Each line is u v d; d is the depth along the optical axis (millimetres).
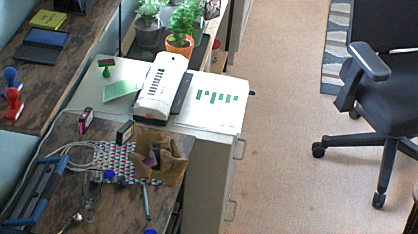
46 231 2034
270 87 3928
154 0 3046
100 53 2899
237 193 3273
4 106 1722
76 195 2152
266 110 3767
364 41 3271
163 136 2395
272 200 3258
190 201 2626
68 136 2354
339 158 3522
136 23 2985
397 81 3217
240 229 3104
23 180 2174
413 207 2388
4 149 2061
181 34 2807
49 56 1891
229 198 2970
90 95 2564
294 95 3891
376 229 3175
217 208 2623
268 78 3992
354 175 3436
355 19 3175
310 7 4645
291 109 3792
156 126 2463
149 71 2649
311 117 3754
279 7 4610
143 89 2506
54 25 1989
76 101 2531
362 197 3324
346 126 3722
